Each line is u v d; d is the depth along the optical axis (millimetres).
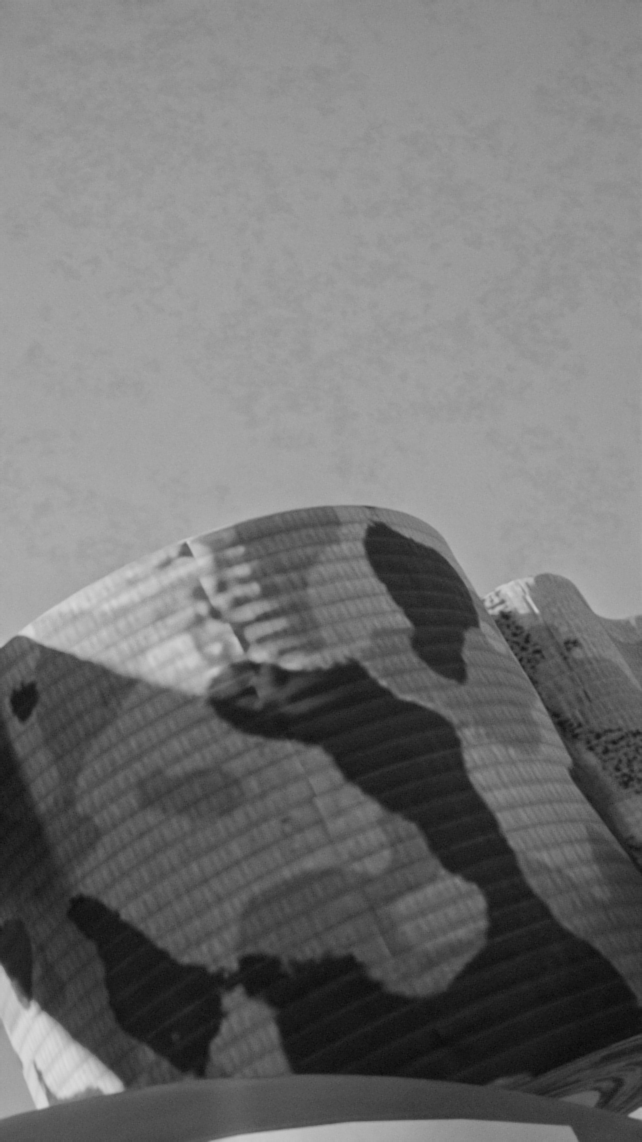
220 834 127
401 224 371
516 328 359
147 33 394
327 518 143
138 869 128
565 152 385
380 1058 118
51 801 134
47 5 396
